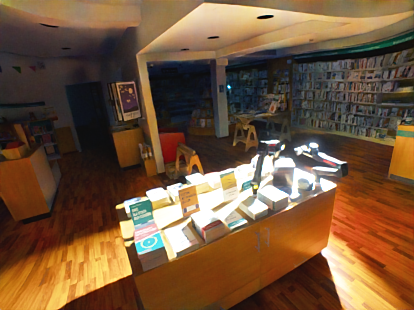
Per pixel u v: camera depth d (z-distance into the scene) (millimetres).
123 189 4043
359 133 5601
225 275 1533
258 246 1558
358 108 5525
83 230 2929
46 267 2323
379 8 2396
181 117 10076
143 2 2724
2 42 4633
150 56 5048
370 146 5034
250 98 9263
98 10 2691
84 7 2620
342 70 5807
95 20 2704
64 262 2367
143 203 1536
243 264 1596
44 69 5740
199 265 1388
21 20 3311
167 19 2139
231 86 10297
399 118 4695
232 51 5009
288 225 1735
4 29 3826
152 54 5057
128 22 2951
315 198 1820
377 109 5065
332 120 6227
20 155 2964
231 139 6689
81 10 2613
